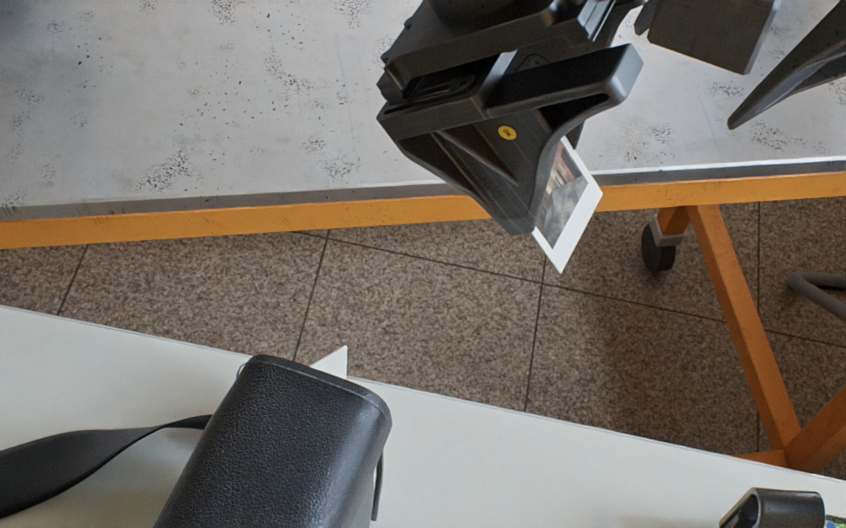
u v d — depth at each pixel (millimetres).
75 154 652
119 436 580
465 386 1488
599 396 1505
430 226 1623
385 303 1543
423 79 421
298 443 455
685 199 738
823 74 464
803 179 740
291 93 697
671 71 748
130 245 1543
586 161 696
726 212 1704
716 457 631
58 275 1504
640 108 726
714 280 1404
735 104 738
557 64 378
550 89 368
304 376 473
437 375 1492
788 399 1299
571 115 374
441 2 385
